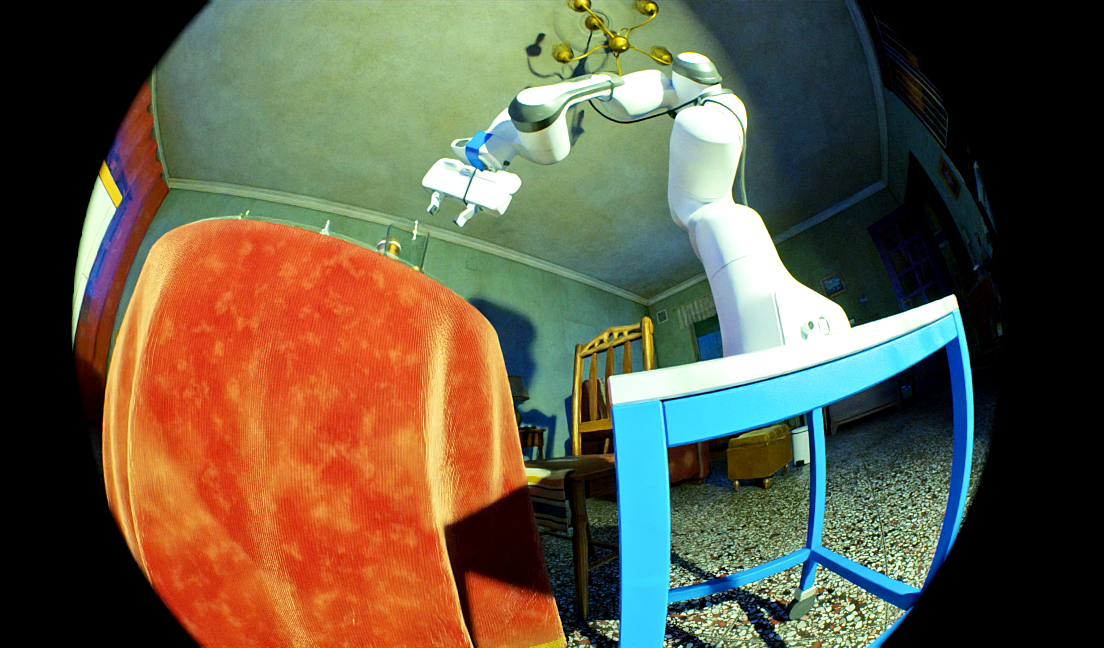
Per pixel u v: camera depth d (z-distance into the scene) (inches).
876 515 13.94
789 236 116.97
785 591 13.26
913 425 28.67
